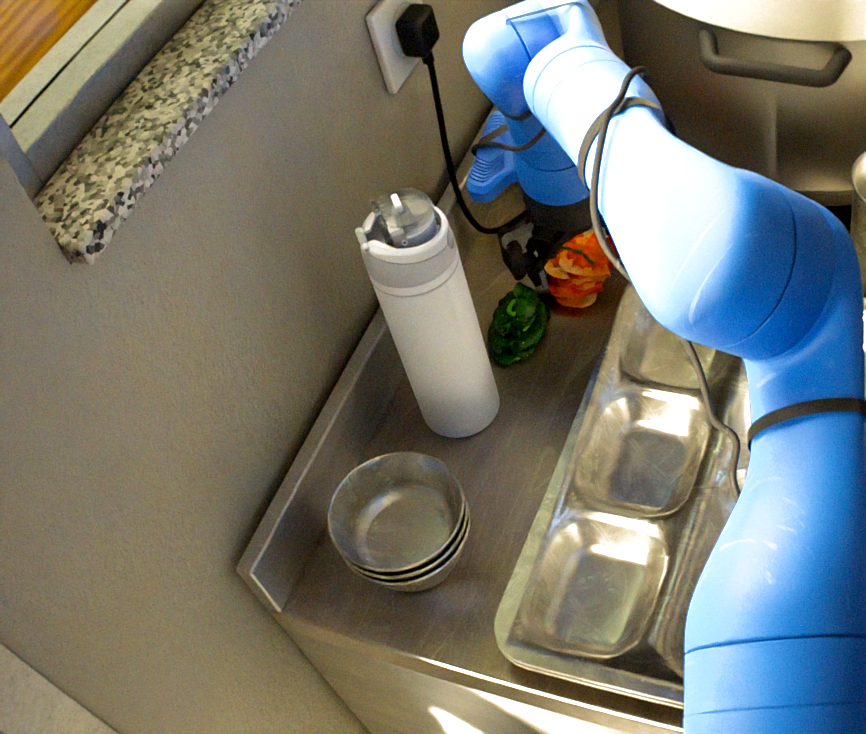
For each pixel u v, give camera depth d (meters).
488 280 1.087
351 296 0.970
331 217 0.910
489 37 0.735
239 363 0.825
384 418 1.004
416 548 0.865
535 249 1.003
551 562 0.840
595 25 0.717
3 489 0.607
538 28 0.733
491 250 1.112
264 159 0.801
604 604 0.828
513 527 0.902
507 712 0.879
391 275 0.807
